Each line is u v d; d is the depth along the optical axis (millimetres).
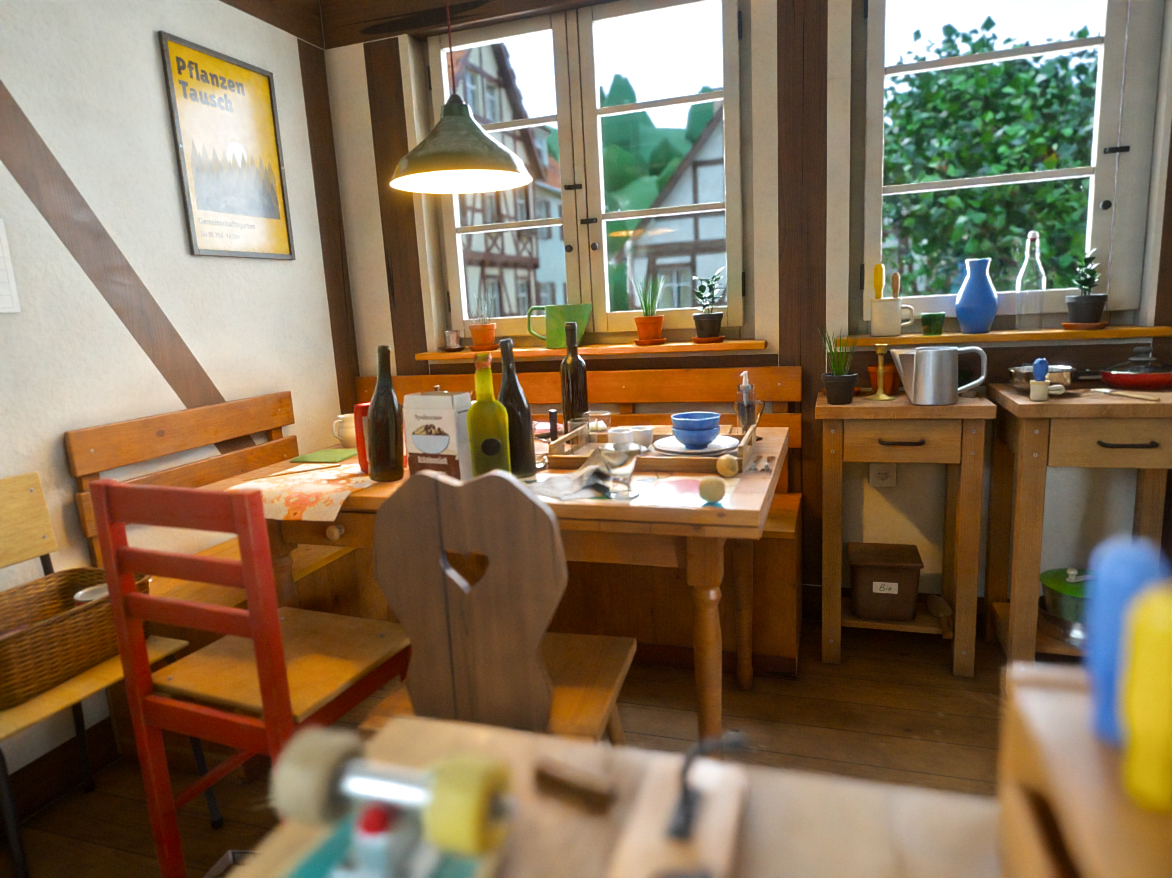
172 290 2124
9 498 1632
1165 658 325
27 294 1743
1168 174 2018
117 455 1915
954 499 2296
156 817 1449
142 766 1435
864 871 475
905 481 2388
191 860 1587
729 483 1505
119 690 1915
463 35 2627
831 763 1792
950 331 2349
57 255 1810
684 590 2245
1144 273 2120
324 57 2741
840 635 2244
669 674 2259
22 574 1738
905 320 2388
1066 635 2028
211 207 2244
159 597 1344
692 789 525
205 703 1823
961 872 470
